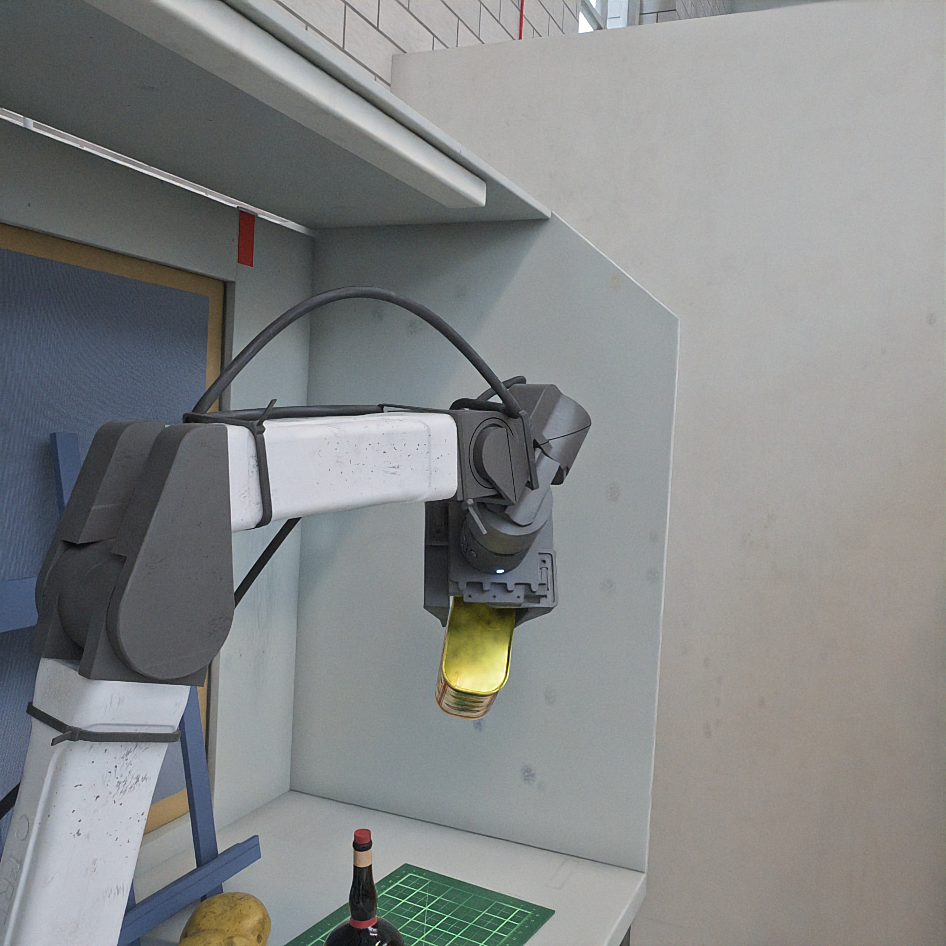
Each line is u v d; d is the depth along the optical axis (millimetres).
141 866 959
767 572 1592
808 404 1562
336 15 1665
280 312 1116
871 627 1530
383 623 1143
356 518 1155
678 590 1652
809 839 1574
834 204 1541
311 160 866
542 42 1732
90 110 756
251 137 805
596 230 1698
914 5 1489
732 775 1621
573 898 958
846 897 1552
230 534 474
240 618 1083
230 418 517
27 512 820
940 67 1476
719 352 1617
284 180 943
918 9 1487
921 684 1503
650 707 1016
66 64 658
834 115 1538
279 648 1159
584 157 1704
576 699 1048
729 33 1601
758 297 1590
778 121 1572
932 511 1492
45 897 438
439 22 2031
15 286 793
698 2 4479
